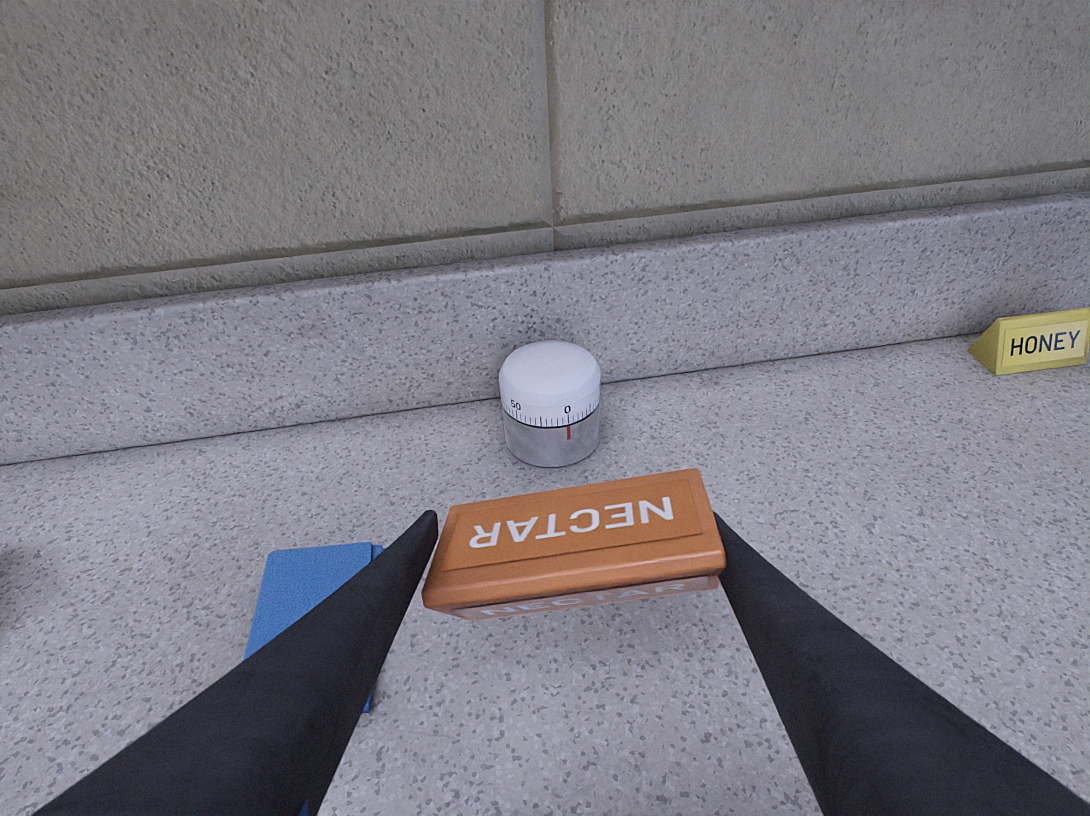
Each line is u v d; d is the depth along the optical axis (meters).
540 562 0.160
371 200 0.406
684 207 0.441
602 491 0.183
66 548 0.398
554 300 0.445
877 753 0.085
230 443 0.464
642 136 0.409
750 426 0.453
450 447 0.451
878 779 0.082
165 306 0.408
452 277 0.423
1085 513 0.383
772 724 0.300
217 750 0.084
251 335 0.425
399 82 0.369
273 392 0.453
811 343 0.502
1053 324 0.476
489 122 0.390
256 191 0.392
